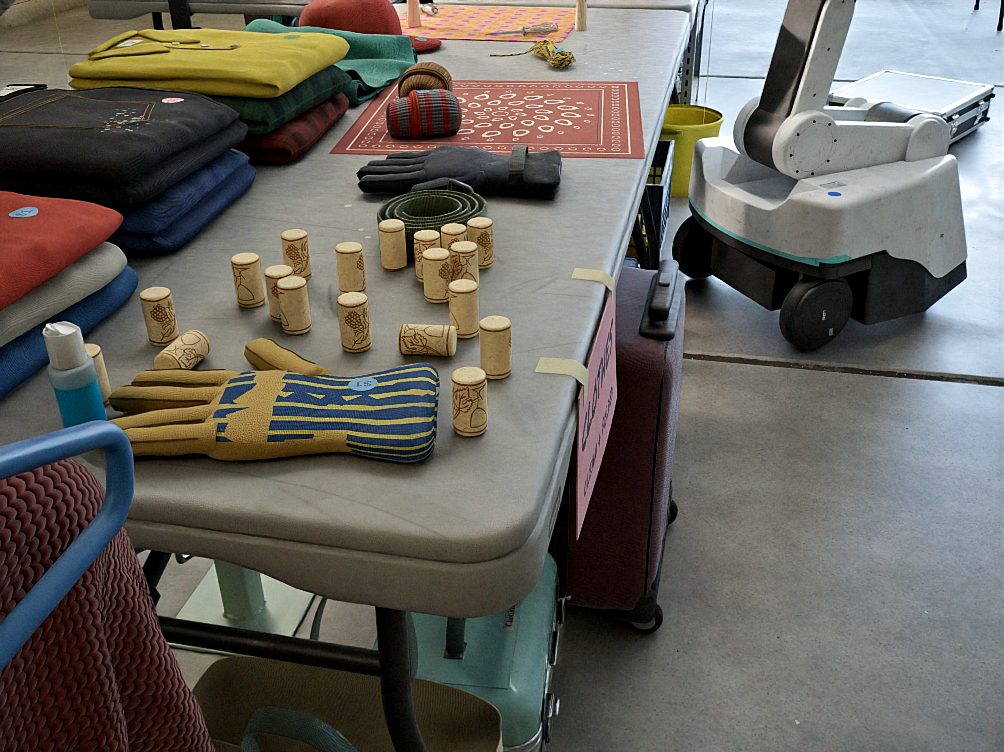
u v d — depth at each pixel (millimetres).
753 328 2418
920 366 2241
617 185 1125
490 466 644
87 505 370
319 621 1086
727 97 4364
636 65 1655
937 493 1826
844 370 2243
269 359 729
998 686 1424
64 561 324
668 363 1301
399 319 834
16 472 291
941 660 1469
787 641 1507
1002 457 1924
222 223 1038
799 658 1476
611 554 1441
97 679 383
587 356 801
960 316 2458
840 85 4522
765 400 2122
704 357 2308
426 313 843
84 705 382
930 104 3585
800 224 2171
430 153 1143
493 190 1089
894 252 2247
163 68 1184
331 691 1097
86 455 663
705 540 1718
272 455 645
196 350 756
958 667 1456
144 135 939
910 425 2028
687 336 2386
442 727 1089
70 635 370
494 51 1770
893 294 2294
